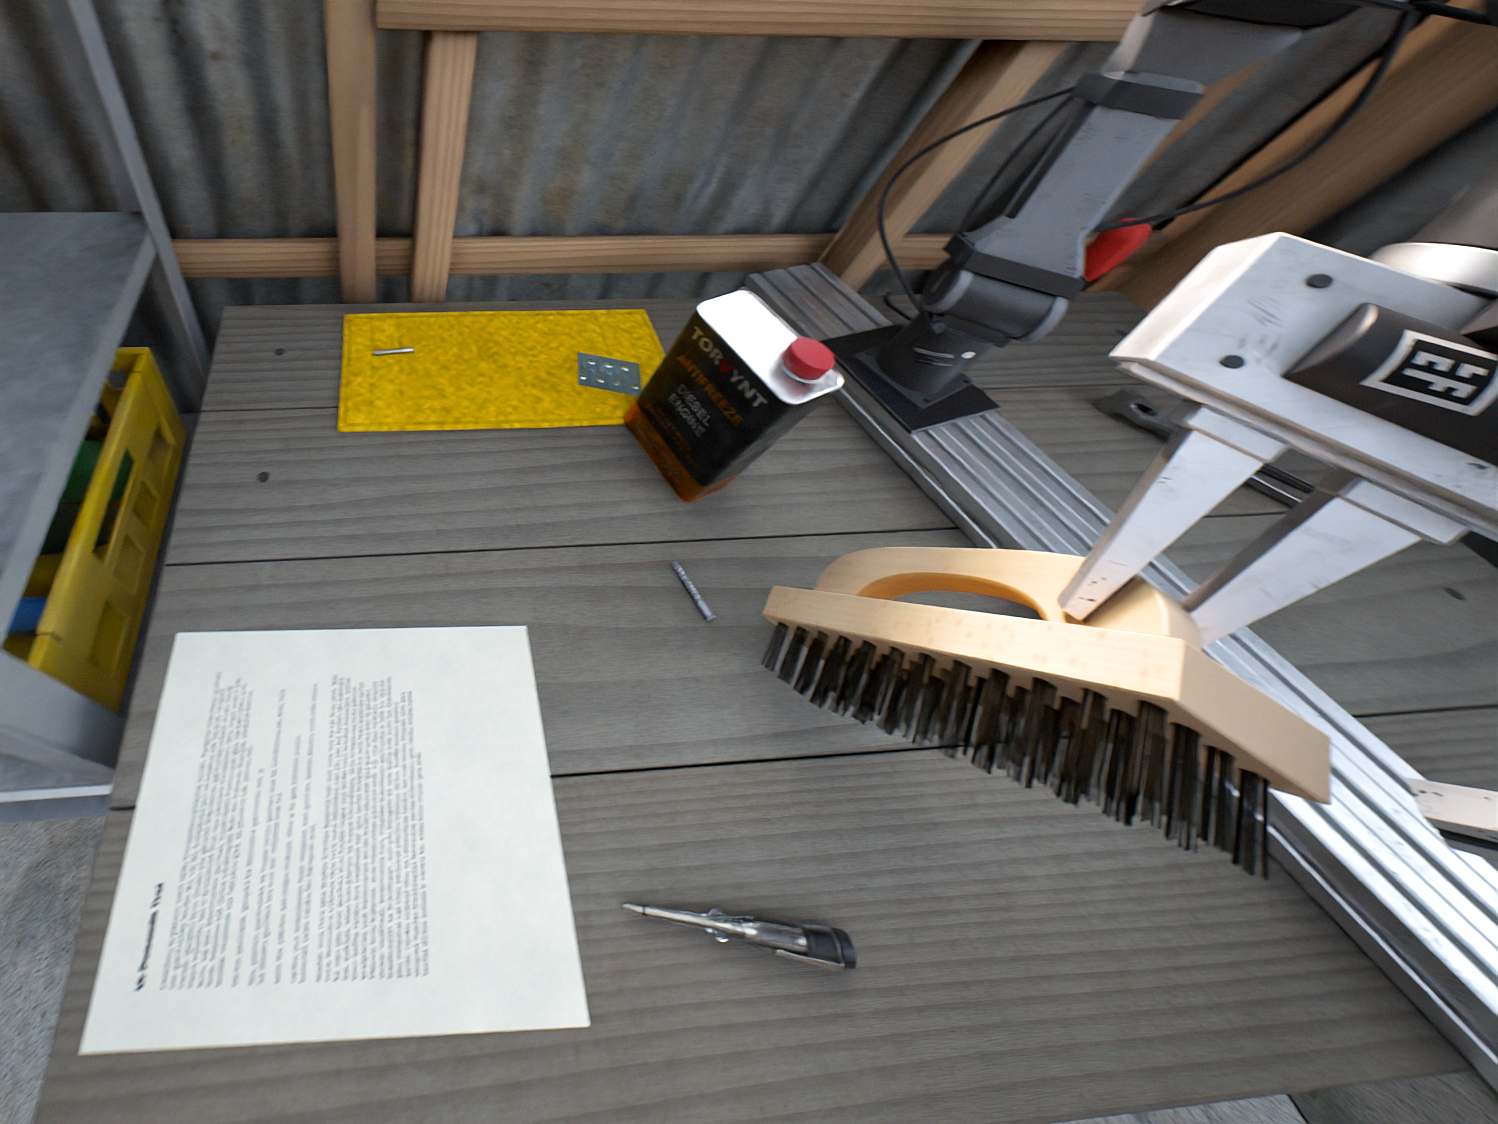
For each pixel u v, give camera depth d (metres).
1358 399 0.226
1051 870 0.387
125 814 0.390
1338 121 0.398
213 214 0.751
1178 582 0.490
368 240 0.691
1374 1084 0.811
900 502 0.576
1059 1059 0.331
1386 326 0.220
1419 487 0.229
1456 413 0.210
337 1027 0.329
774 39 0.622
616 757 0.422
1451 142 0.667
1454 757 0.441
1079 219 0.496
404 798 0.401
